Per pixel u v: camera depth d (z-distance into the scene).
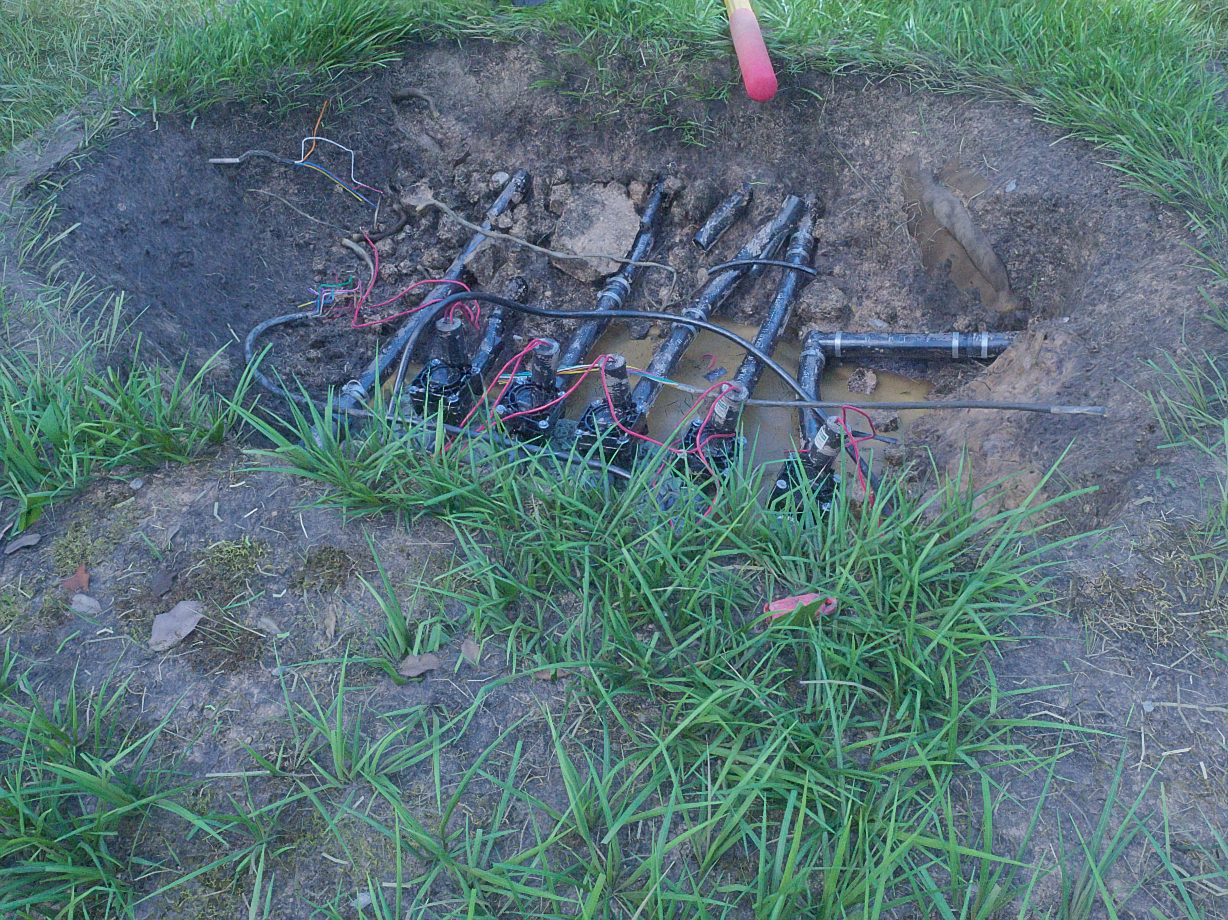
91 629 0.729
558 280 1.503
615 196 1.522
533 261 1.501
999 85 1.315
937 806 0.619
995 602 0.728
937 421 1.298
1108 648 0.701
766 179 1.494
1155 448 0.874
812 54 1.442
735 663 0.700
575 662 0.658
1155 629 0.712
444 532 0.792
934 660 0.696
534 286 1.479
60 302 1.050
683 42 1.498
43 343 0.954
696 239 1.499
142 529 0.799
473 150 1.594
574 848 0.603
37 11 1.616
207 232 1.389
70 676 0.701
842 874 0.589
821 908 0.551
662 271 1.522
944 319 1.367
